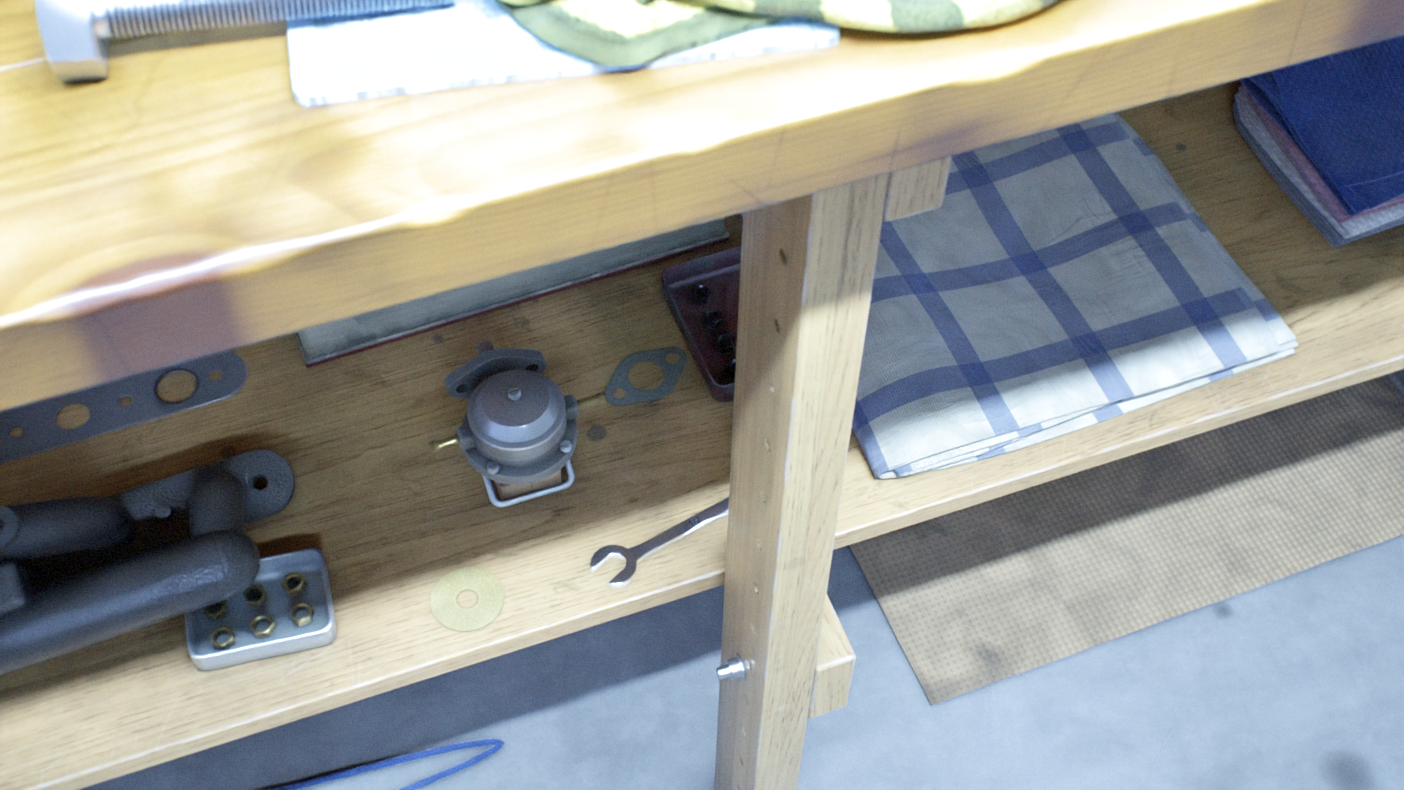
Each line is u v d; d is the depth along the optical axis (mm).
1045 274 1175
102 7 534
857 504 1074
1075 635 1423
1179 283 1165
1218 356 1127
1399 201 1194
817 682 1039
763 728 1065
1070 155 1236
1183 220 1200
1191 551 1473
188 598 974
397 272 534
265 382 1126
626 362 1138
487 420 1011
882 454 1081
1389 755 1365
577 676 1399
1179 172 1249
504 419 1008
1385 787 1349
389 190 523
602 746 1362
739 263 1185
